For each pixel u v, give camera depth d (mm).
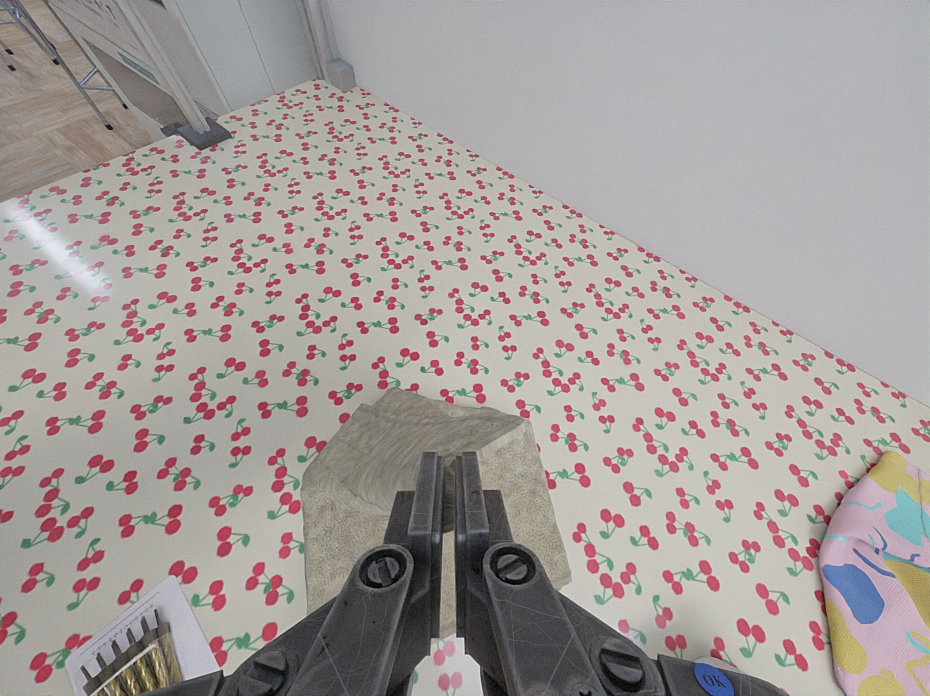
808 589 319
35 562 285
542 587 60
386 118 637
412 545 70
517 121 514
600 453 365
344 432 325
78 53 2100
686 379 417
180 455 332
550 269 487
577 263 497
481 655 66
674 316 463
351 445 304
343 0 568
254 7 806
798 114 327
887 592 307
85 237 449
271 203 506
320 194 524
